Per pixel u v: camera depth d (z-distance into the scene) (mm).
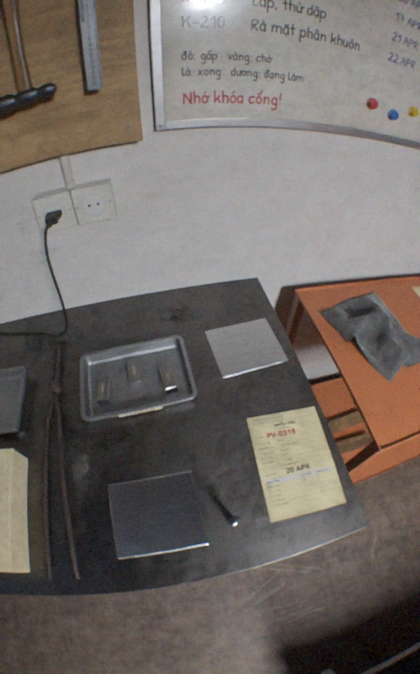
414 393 648
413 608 856
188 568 423
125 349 668
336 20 332
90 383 634
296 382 654
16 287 678
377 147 594
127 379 644
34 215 553
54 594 370
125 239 673
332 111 502
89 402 603
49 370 656
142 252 714
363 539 1087
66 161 473
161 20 310
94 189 523
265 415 604
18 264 631
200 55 378
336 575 998
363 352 703
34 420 576
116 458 539
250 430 584
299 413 607
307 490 509
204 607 930
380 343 711
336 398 1350
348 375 679
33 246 609
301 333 1155
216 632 863
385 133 552
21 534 409
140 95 426
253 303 802
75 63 320
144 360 676
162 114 455
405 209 767
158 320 757
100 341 712
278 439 572
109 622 859
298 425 591
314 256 855
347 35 358
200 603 940
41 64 300
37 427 566
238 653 806
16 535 393
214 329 742
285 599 948
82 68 331
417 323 795
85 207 547
